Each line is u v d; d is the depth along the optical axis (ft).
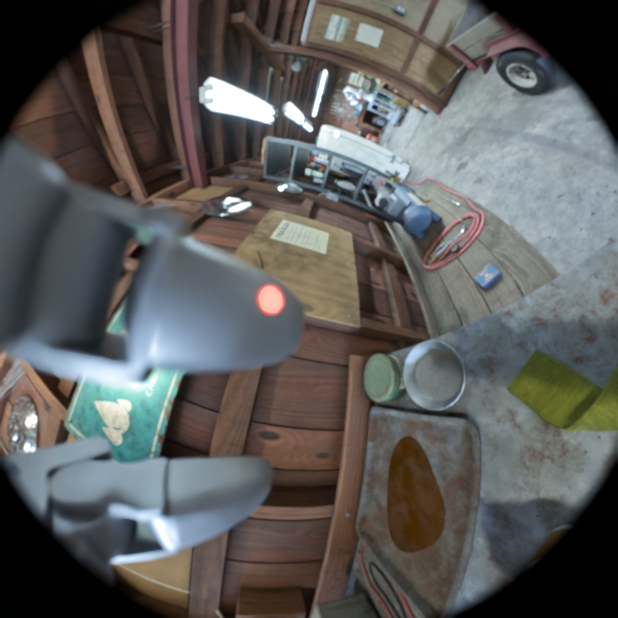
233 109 1.858
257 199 3.358
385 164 4.789
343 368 1.616
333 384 1.490
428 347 0.779
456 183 2.555
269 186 3.517
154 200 2.110
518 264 0.832
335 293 1.753
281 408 1.240
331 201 3.725
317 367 1.556
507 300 0.955
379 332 1.746
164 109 1.483
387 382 0.908
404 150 5.151
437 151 3.047
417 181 4.309
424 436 0.566
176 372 0.911
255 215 2.540
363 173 3.378
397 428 0.778
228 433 0.896
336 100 7.101
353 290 1.862
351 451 0.867
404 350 1.029
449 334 0.683
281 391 1.331
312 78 5.564
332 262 2.057
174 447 0.748
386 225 3.832
